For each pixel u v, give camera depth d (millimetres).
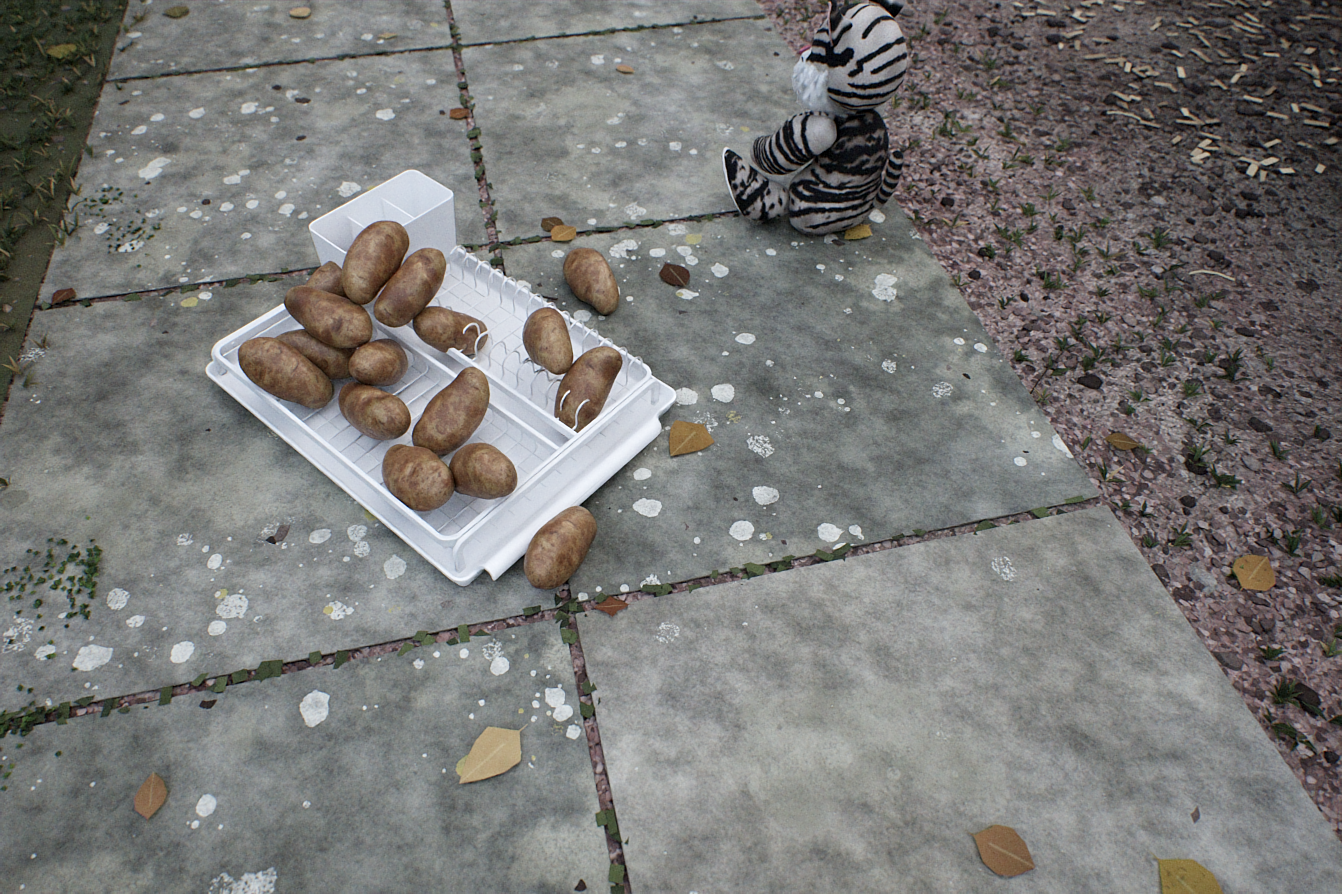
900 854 807
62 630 940
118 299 1282
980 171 1522
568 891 785
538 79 1689
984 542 1026
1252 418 1160
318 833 813
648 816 825
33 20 1816
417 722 881
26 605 958
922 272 1338
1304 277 1352
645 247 1367
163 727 874
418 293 1091
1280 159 1560
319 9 1859
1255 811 836
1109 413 1167
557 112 1614
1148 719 893
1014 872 796
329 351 1103
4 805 824
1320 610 979
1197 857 809
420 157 1515
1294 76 1739
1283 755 877
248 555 1002
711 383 1184
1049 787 848
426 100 1634
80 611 951
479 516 979
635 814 826
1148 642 947
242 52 1738
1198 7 1928
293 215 1406
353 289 1074
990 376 1200
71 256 1334
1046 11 1902
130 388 1164
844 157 1289
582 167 1503
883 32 1192
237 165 1492
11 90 1640
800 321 1264
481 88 1664
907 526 1040
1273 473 1105
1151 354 1239
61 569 984
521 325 1182
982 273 1347
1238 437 1142
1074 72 1745
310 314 1073
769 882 791
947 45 1811
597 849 807
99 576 982
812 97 1244
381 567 995
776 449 1112
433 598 971
